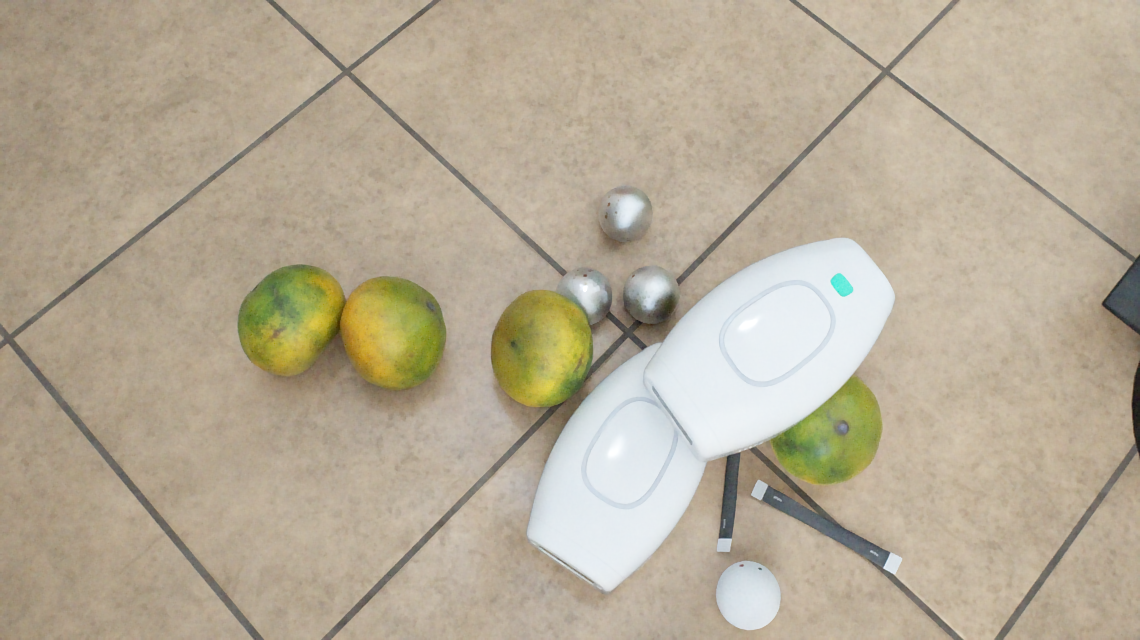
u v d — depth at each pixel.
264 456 0.661
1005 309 0.718
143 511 0.644
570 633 0.622
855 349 0.574
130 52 0.785
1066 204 0.754
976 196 0.755
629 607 0.629
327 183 0.743
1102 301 0.723
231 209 0.733
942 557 0.647
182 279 0.709
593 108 0.776
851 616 0.631
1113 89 0.797
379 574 0.633
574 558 0.589
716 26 0.811
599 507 0.597
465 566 0.636
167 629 0.616
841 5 0.823
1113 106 0.791
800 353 0.567
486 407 0.678
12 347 0.686
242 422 0.669
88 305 0.700
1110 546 0.653
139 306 0.700
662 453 0.609
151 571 0.630
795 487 0.663
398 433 0.669
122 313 0.698
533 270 0.720
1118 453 0.678
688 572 0.639
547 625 0.624
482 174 0.750
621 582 0.608
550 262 0.723
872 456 0.628
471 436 0.670
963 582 0.641
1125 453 0.678
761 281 0.583
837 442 0.611
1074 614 0.635
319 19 0.803
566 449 0.615
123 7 0.802
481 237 0.729
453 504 0.652
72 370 0.680
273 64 0.784
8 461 0.655
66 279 0.707
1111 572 0.646
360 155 0.754
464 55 0.793
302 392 0.679
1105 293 0.726
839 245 0.593
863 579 0.640
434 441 0.668
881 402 0.688
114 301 0.701
